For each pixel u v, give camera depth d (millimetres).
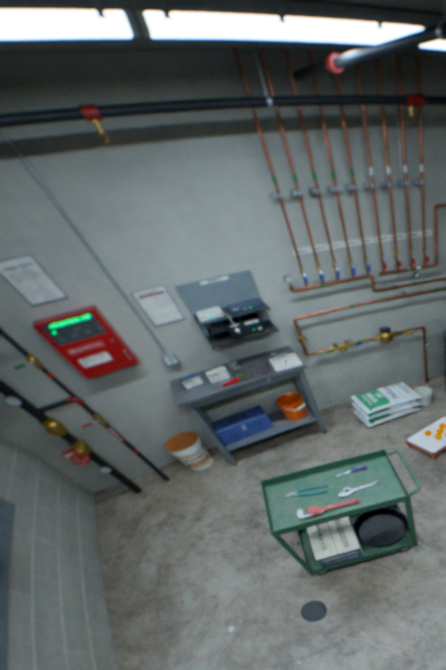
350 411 3712
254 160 1753
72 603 2111
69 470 2787
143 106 1195
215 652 2257
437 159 2152
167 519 2902
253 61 1414
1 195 1397
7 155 1306
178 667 2186
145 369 2477
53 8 692
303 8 869
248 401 3205
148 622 2363
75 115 1130
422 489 3076
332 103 1452
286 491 2078
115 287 1955
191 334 2442
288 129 1698
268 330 2512
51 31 724
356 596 2520
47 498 2416
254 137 1665
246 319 2384
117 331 2166
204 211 1854
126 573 2591
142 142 1485
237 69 1415
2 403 2125
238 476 3184
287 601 2488
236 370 2612
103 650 2130
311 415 3326
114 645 2254
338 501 2032
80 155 1420
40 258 1659
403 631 2377
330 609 2460
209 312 2239
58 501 2530
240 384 2570
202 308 2320
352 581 2586
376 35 990
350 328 3069
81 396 2379
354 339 3190
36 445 2473
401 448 3367
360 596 2520
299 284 2517
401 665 2244
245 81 1415
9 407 2168
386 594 2531
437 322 3445
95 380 2345
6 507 1971
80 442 2427
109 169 1510
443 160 2172
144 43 1145
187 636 2314
